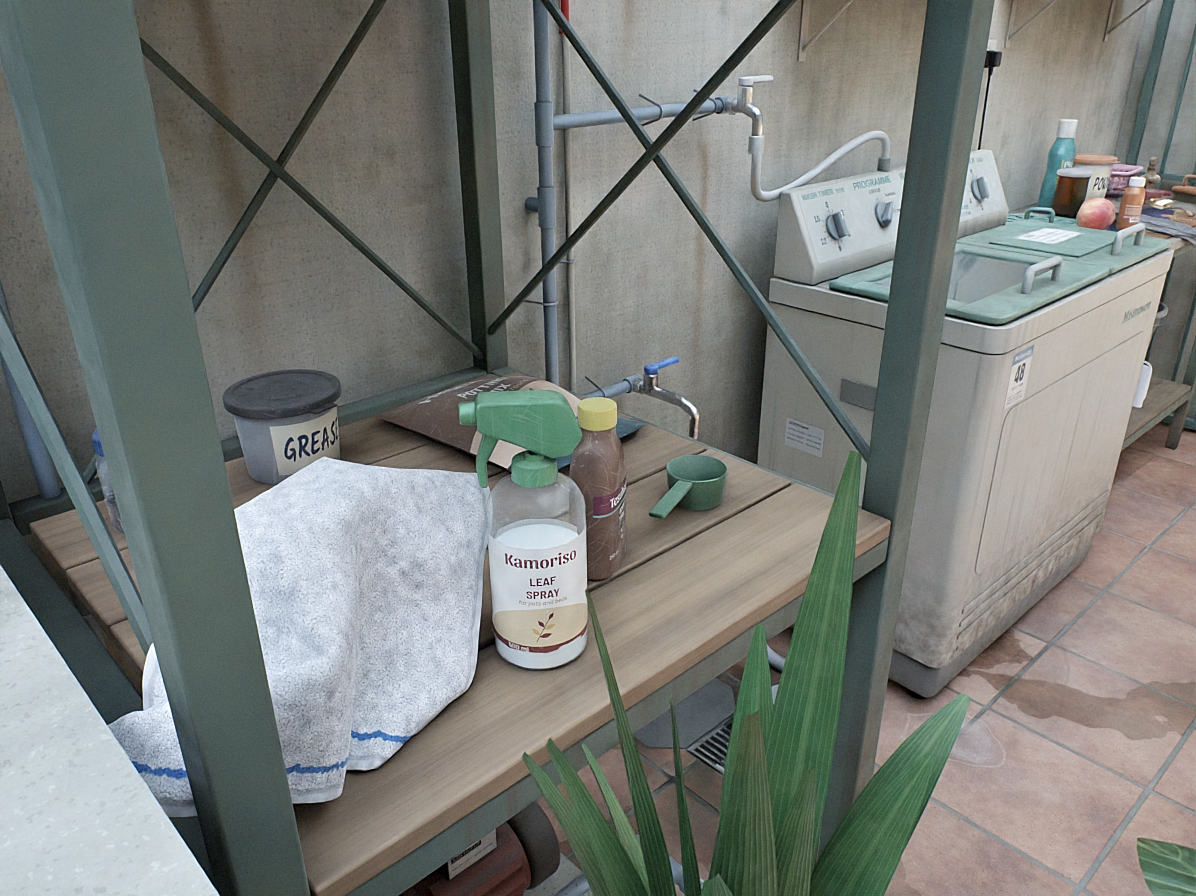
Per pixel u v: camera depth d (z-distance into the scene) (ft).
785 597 2.721
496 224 4.335
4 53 1.123
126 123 1.152
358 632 1.936
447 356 4.660
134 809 1.335
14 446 3.429
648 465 3.453
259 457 3.281
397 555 2.146
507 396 2.158
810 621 1.302
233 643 1.484
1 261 3.222
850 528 1.230
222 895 1.737
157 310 1.246
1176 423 9.525
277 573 1.823
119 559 1.885
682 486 3.048
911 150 2.647
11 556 3.034
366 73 3.917
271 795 1.631
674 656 2.424
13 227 3.216
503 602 2.307
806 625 1.306
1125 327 6.236
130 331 1.230
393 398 4.261
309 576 1.843
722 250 3.326
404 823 1.931
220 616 1.453
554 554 2.221
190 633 1.426
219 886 1.732
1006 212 7.198
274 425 3.208
